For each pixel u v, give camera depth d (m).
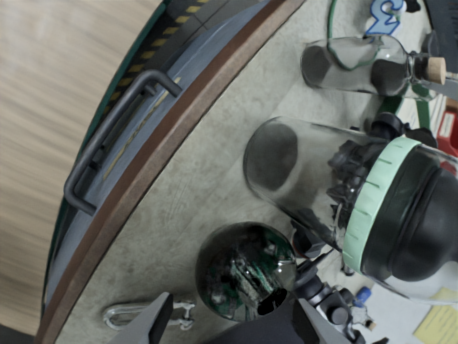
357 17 0.170
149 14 0.215
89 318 0.135
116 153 0.275
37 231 0.223
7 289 0.208
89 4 0.178
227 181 0.157
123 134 0.311
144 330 0.064
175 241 0.152
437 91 0.133
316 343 0.064
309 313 0.081
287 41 0.144
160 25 0.815
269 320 0.213
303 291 0.172
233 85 0.136
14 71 0.160
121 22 0.204
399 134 0.178
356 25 0.173
